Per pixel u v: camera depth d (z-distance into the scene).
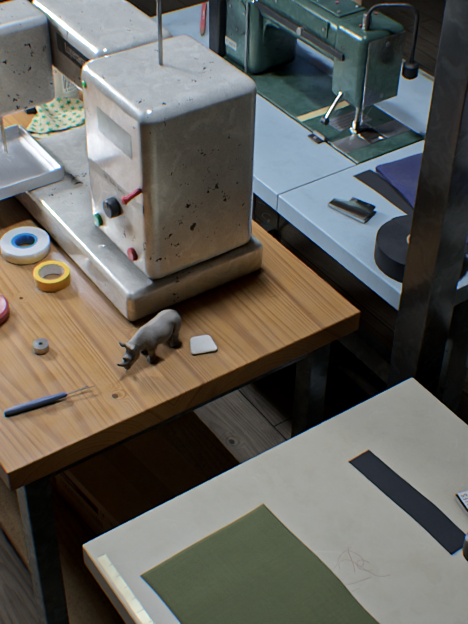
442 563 1.372
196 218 1.610
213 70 1.549
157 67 1.553
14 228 1.853
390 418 1.570
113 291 1.665
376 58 2.045
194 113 1.492
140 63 1.562
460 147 1.420
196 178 1.564
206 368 1.588
